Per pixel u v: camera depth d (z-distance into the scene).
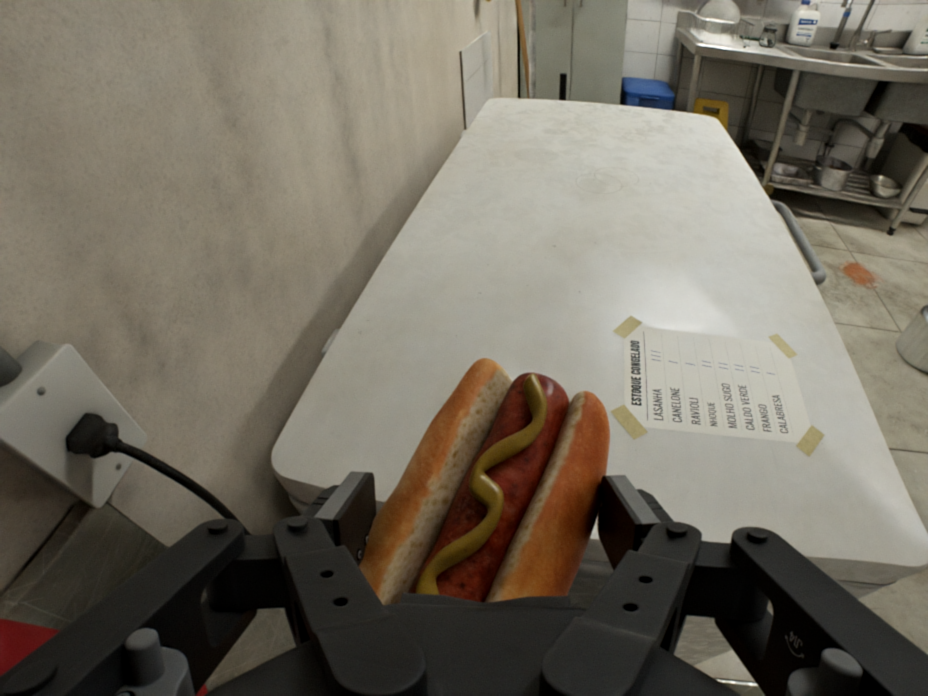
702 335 0.526
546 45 2.190
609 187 0.806
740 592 0.086
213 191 0.445
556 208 0.755
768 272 0.610
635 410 0.456
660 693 0.052
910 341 1.504
